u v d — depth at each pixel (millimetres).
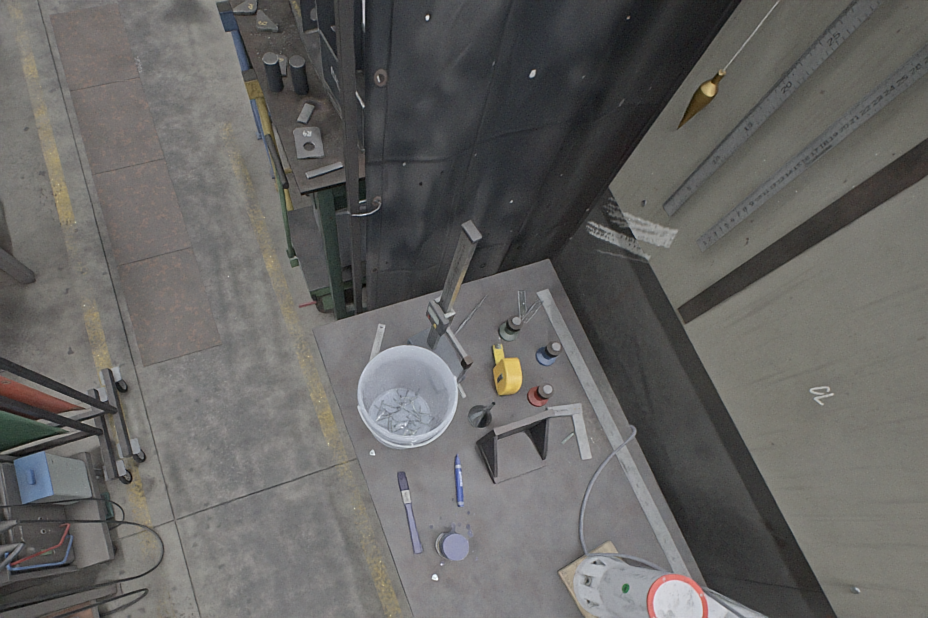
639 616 674
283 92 1079
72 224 1892
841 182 481
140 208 1928
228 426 1745
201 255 1901
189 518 1659
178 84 2089
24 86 2028
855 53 438
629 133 988
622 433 943
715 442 806
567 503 901
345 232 1487
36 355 1756
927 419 479
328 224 1171
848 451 564
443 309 749
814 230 517
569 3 651
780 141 523
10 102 2005
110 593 1537
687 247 687
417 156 823
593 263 959
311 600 1624
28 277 1789
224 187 1983
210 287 1871
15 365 1136
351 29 570
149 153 1992
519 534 880
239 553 1643
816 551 651
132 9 2168
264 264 1912
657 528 901
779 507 685
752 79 529
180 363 1789
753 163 558
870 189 459
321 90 1088
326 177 1034
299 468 1728
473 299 989
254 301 1871
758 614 675
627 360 957
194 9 2194
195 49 2140
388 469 891
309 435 1759
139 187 1950
